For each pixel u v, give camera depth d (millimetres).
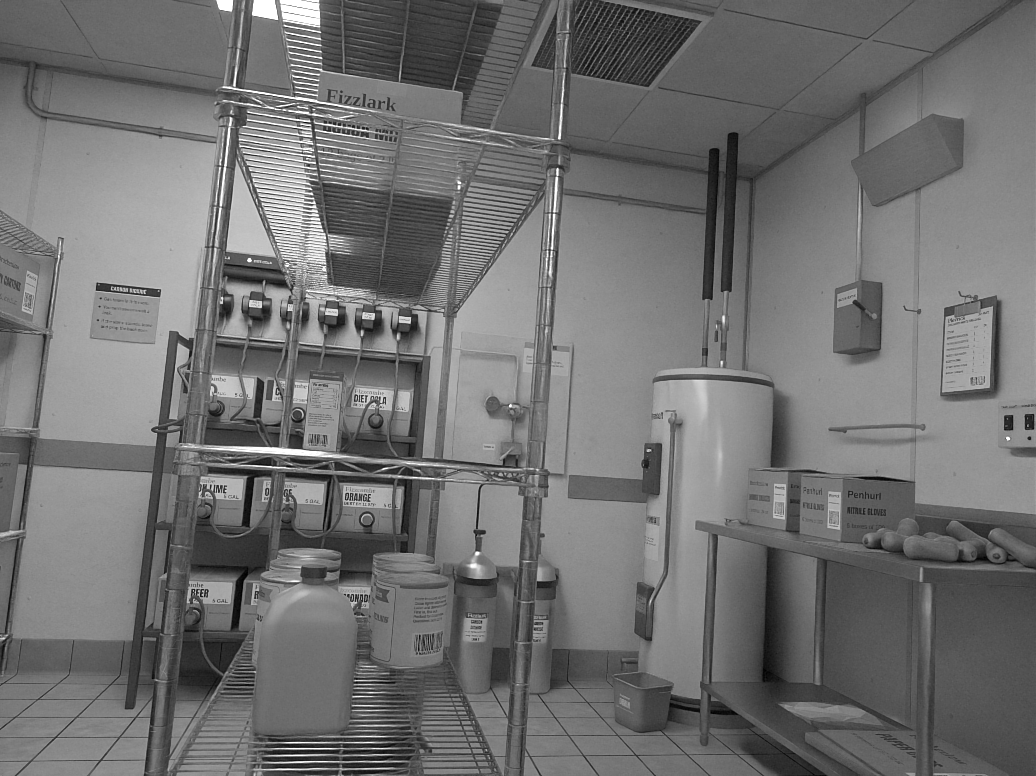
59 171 3518
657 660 3426
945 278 2777
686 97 3415
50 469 3408
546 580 3593
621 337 4033
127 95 3609
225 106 931
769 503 2978
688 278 4143
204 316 912
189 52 3331
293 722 1181
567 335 3971
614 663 3867
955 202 2763
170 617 877
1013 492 2409
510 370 3868
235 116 937
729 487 3388
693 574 3371
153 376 3530
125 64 3474
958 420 2657
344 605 1233
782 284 3872
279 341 3585
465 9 1357
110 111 3587
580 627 3857
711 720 3242
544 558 3847
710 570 3090
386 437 3269
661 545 3486
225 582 3107
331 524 3213
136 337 3523
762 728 2601
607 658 3863
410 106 1286
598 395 3979
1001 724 2376
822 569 3192
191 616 2997
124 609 3424
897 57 2979
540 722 3164
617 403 3998
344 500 3233
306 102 952
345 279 1954
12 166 3478
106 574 3420
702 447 3422
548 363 1000
